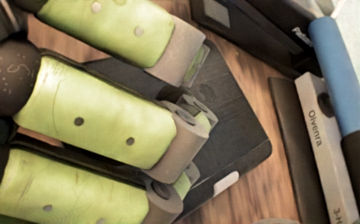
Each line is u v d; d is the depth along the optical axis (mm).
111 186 101
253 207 263
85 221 99
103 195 98
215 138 221
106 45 87
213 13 323
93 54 233
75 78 84
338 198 286
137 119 93
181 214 184
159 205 108
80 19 81
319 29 274
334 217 285
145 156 99
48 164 90
